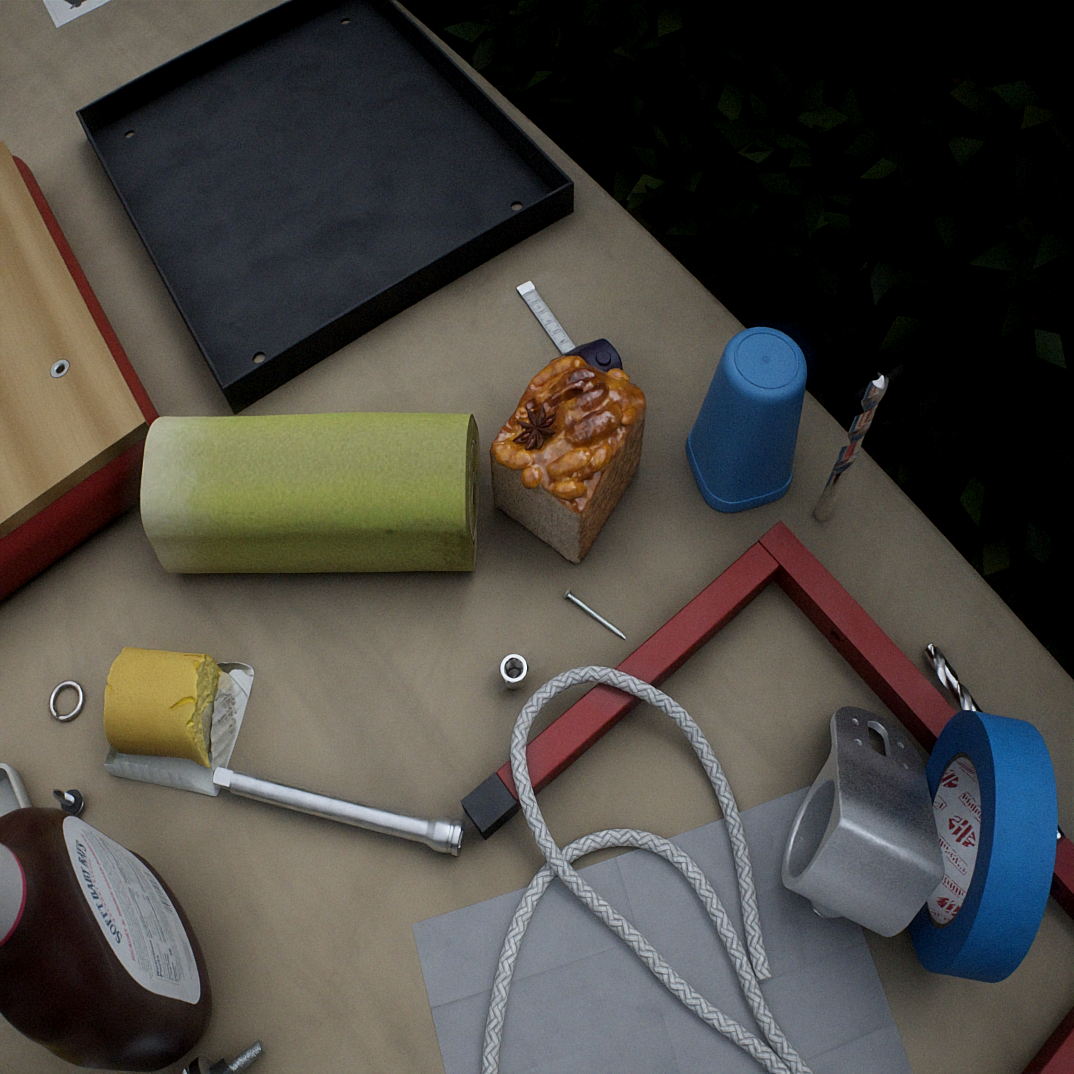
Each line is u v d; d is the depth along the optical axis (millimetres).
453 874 489
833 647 537
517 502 558
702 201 867
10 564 540
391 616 555
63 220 718
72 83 801
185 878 491
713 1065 443
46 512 541
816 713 520
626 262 670
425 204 699
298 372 633
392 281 665
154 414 576
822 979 458
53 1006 328
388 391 626
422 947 473
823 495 554
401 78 769
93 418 553
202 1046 453
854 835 415
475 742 521
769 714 521
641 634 545
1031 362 732
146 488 518
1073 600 730
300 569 552
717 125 740
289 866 493
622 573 562
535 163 701
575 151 1038
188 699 491
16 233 631
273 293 666
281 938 477
